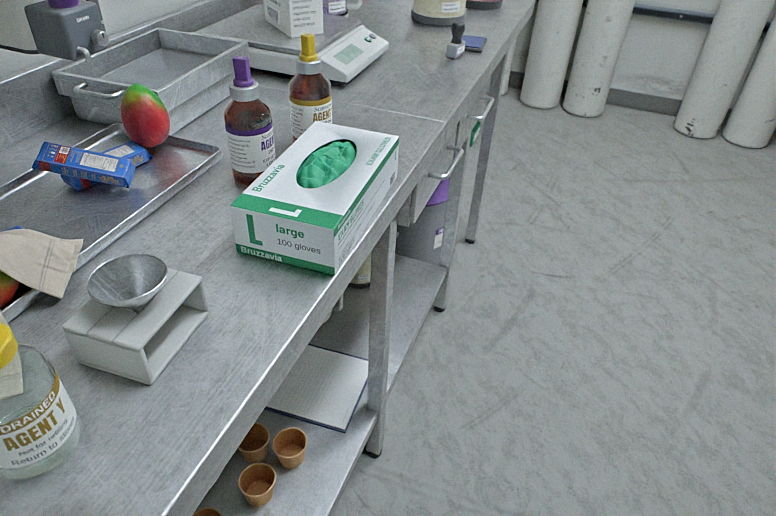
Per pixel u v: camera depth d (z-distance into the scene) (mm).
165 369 510
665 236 2277
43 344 528
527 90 3218
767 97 2773
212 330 551
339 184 653
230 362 520
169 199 731
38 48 635
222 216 705
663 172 2703
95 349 486
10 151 815
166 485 423
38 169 697
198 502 449
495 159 2737
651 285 2028
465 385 1637
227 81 978
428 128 928
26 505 406
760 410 1605
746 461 1472
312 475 1182
